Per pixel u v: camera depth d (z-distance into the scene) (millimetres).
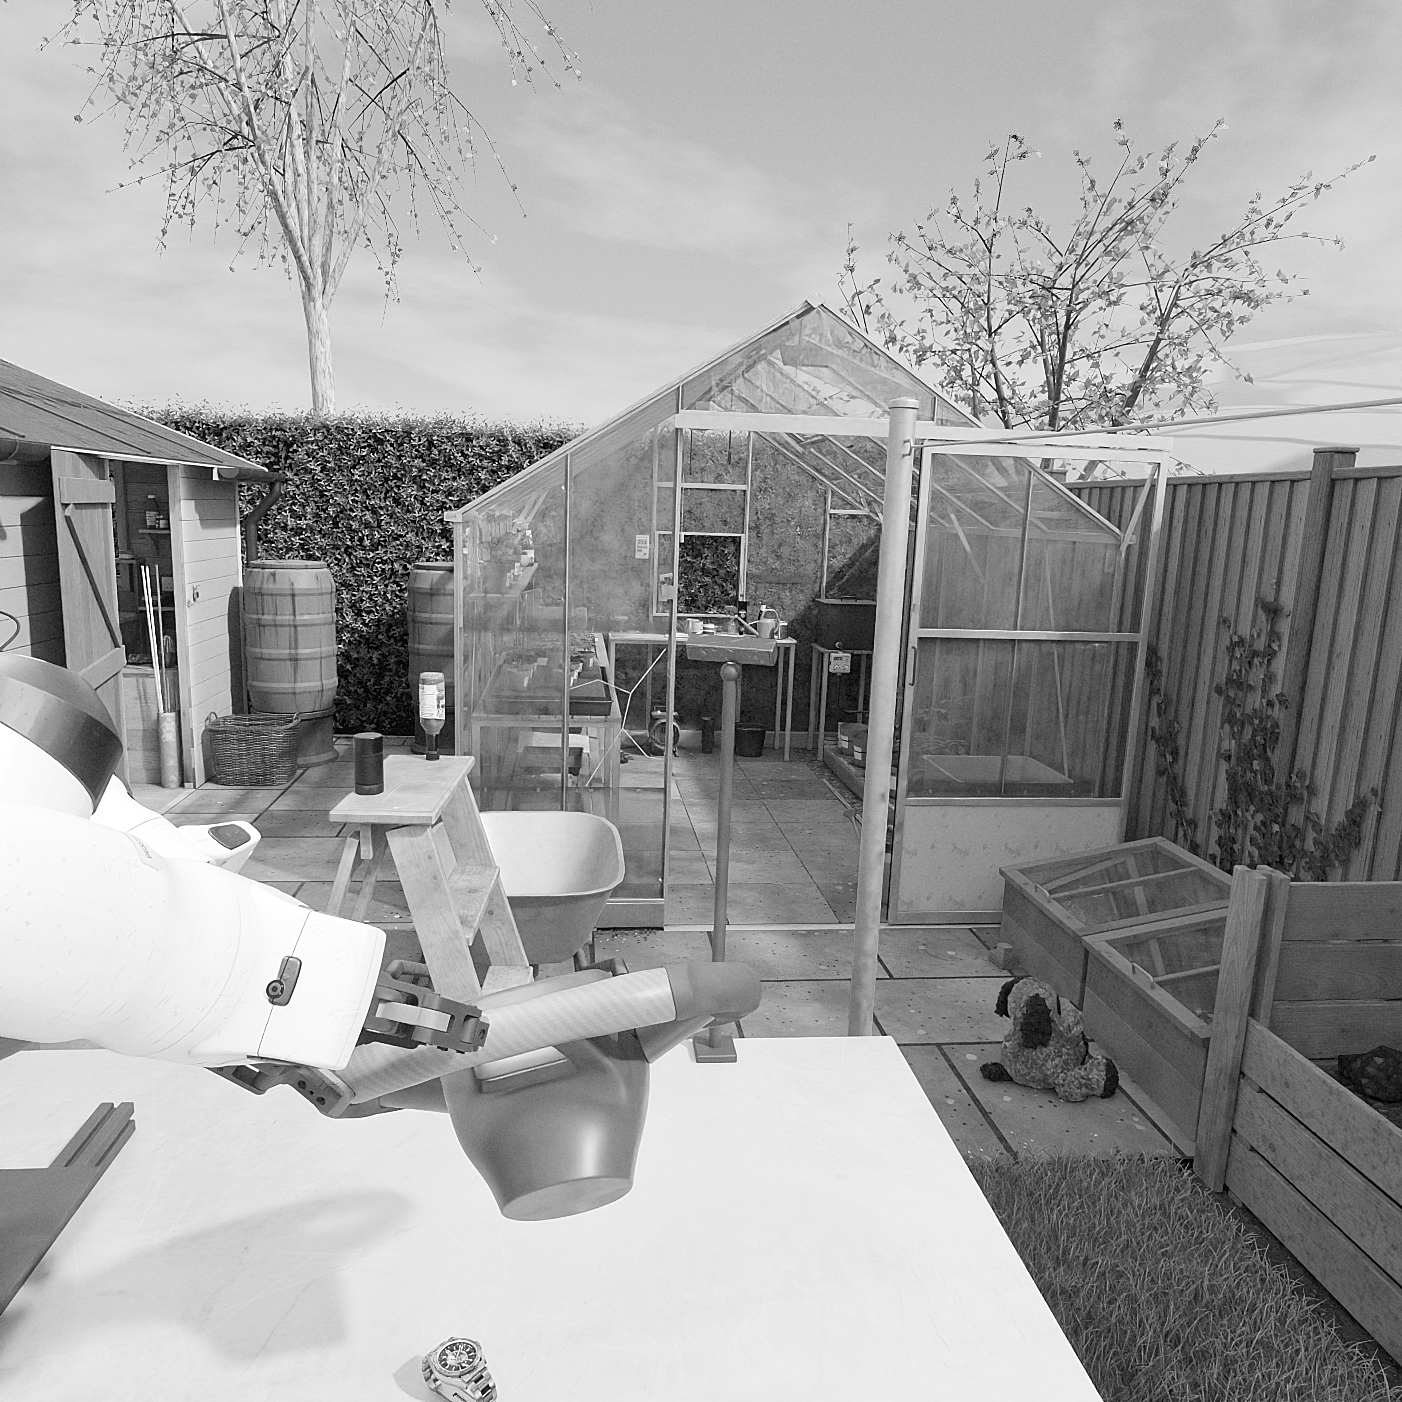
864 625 6688
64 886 381
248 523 6311
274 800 5489
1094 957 3238
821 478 6859
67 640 3762
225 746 5936
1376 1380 1921
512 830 3410
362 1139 1291
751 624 6853
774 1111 1383
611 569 7067
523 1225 1147
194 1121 1316
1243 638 3636
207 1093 1378
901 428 1849
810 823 5406
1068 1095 2876
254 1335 984
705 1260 1103
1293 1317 2094
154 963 414
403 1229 1134
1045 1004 2883
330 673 6227
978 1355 990
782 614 7256
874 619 6686
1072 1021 2928
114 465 6091
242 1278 1055
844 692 7393
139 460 4851
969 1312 1043
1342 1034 2509
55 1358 950
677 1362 970
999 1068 2972
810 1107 1395
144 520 6209
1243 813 3647
